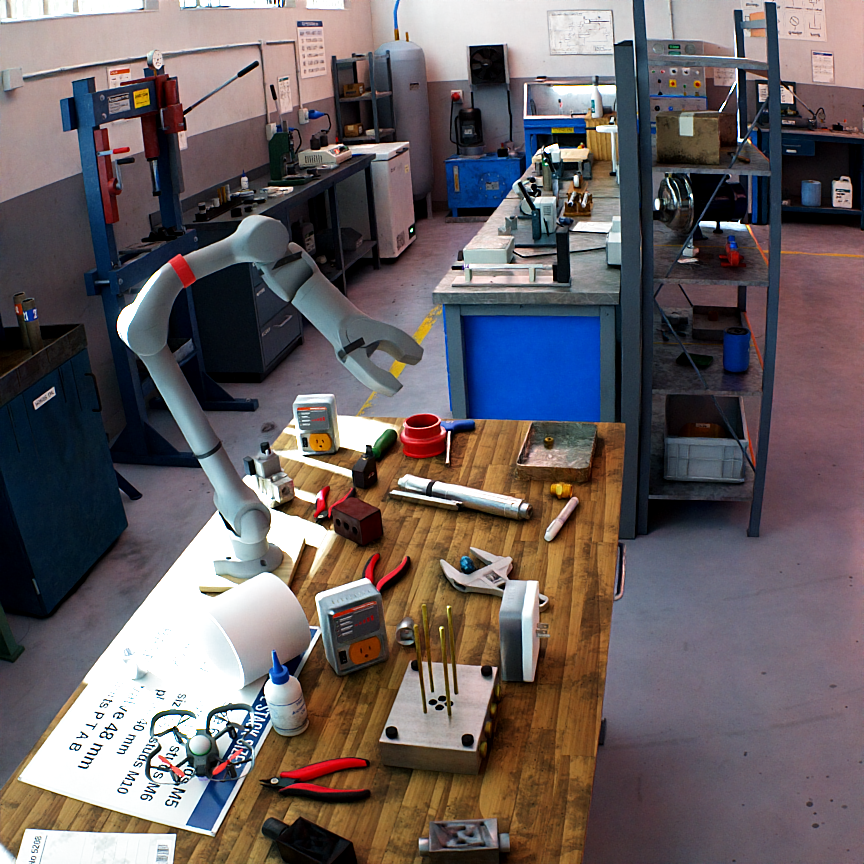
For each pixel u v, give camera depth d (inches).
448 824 35.40
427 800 38.74
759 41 284.47
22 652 102.75
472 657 48.46
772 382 107.61
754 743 81.65
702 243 121.22
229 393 180.18
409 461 71.17
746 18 281.74
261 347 181.12
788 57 284.21
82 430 117.81
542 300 109.04
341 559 58.68
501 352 116.85
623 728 86.59
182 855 35.57
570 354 114.89
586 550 57.48
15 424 102.68
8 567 106.78
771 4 88.37
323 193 273.66
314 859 33.78
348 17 287.09
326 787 39.82
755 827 71.26
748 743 81.80
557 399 117.88
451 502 63.23
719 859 68.53
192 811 38.16
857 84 281.37
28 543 105.16
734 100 296.31
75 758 41.28
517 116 317.28
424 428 70.81
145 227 172.48
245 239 49.79
